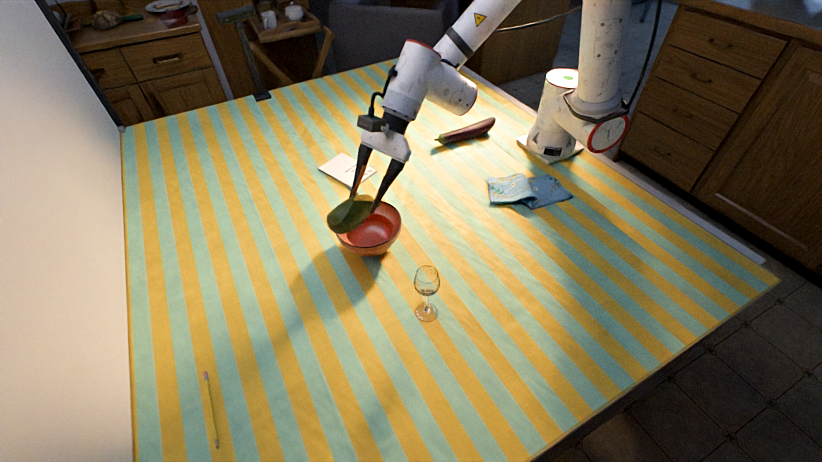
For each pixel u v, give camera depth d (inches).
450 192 42.93
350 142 50.26
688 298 32.73
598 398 27.27
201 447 25.76
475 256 36.50
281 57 99.52
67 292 25.81
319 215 40.92
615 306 32.37
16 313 20.49
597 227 38.68
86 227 32.27
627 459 48.99
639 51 134.13
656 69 74.39
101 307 29.35
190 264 36.72
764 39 57.88
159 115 75.17
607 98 35.92
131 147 50.78
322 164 47.12
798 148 58.92
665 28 148.03
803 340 59.39
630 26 150.37
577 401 27.17
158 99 73.36
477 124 49.34
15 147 26.78
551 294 33.36
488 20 33.12
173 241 38.86
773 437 50.29
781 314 62.56
